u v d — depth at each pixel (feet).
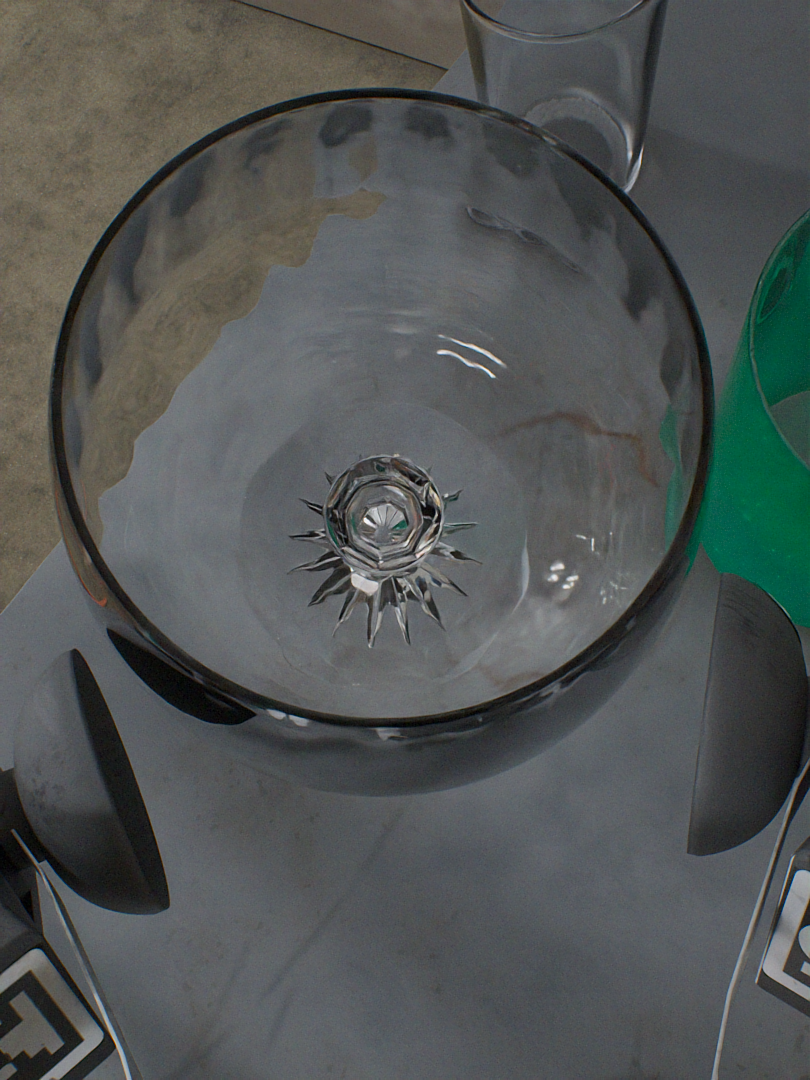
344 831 0.898
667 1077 0.793
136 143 3.699
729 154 1.027
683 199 1.021
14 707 0.994
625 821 0.856
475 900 0.860
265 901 0.892
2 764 0.978
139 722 0.965
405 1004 0.845
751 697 0.356
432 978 0.847
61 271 3.587
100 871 0.368
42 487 3.335
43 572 1.033
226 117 3.655
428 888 0.870
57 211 3.674
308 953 0.872
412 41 3.463
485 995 0.836
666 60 1.075
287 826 0.909
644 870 0.841
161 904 0.391
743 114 1.038
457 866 0.871
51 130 3.798
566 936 0.838
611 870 0.846
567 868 0.853
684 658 0.887
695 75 1.063
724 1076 0.785
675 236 1.011
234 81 3.699
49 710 0.379
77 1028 0.340
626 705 0.884
